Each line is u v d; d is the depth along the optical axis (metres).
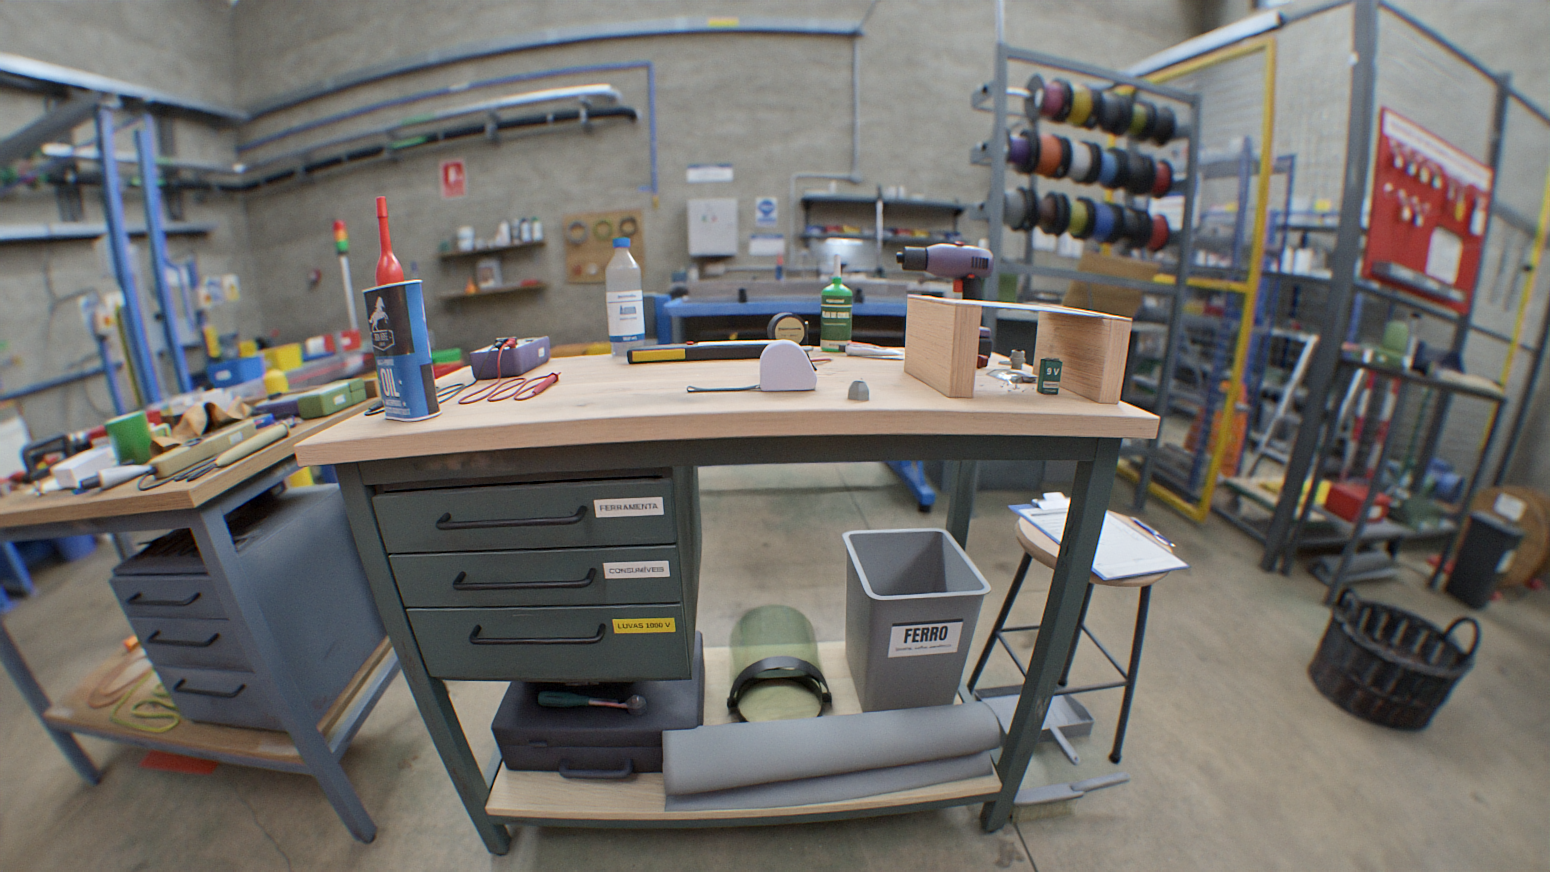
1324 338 1.498
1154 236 1.967
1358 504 1.521
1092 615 1.687
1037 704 0.848
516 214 3.932
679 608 0.727
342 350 2.165
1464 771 0.864
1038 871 0.917
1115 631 1.601
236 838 0.884
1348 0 0.983
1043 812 1.021
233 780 1.022
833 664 1.274
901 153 3.907
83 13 1.586
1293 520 1.938
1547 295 1.351
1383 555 1.810
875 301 2.065
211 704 0.821
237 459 0.663
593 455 0.630
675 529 0.691
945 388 0.660
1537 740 0.860
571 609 0.719
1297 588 1.761
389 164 3.616
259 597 0.783
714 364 0.883
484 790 0.902
